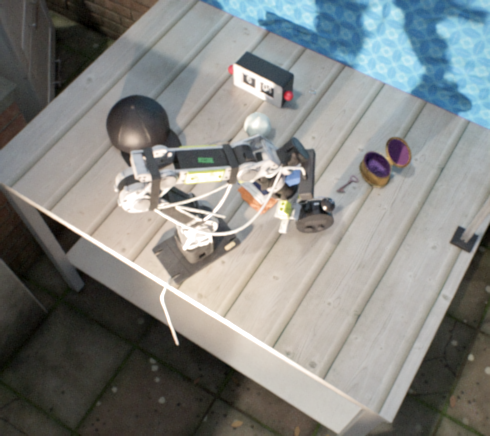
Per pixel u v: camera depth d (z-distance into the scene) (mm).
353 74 1821
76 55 3118
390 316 1419
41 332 2342
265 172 1227
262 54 1862
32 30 2696
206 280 1464
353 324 1408
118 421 2171
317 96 1774
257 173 1220
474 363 2288
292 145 1227
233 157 1198
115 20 3023
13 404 2199
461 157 1661
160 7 1971
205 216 1344
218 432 2152
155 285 2195
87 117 1728
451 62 1603
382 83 1803
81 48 3146
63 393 2221
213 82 1801
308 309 1427
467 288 2449
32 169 1632
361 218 1558
